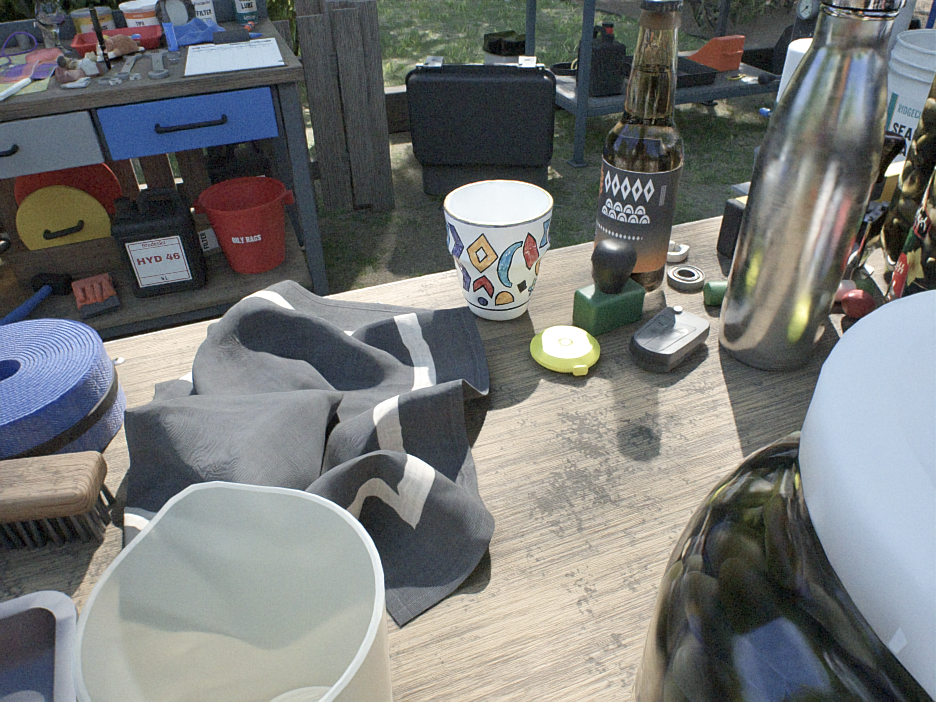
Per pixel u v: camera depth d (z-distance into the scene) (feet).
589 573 1.108
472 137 7.844
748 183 5.425
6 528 1.130
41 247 5.831
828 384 0.339
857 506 0.279
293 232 6.542
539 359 1.536
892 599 0.261
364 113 7.617
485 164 8.113
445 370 1.532
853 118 1.186
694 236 2.073
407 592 1.082
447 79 7.349
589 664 0.981
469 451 1.327
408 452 1.325
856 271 1.873
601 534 1.172
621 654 0.992
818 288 1.380
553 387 1.499
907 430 0.308
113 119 4.505
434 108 7.612
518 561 1.130
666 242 1.734
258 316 1.501
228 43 5.357
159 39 5.387
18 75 4.769
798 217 1.299
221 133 4.812
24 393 1.258
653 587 1.083
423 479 1.112
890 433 0.305
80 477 1.122
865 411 0.317
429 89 7.445
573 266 1.935
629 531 1.175
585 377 1.525
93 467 1.149
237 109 4.760
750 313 1.467
